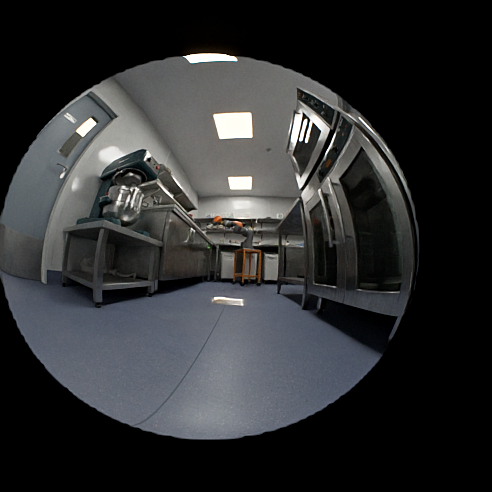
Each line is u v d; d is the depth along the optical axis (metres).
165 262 1.202
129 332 0.409
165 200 2.065
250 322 0.643
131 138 1.263
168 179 1.988
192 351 0.356
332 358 0.195
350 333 0.289
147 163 0.933
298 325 0.536
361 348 0.145
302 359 0.254
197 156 2.454
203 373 0.245
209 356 0.333
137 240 0.942
